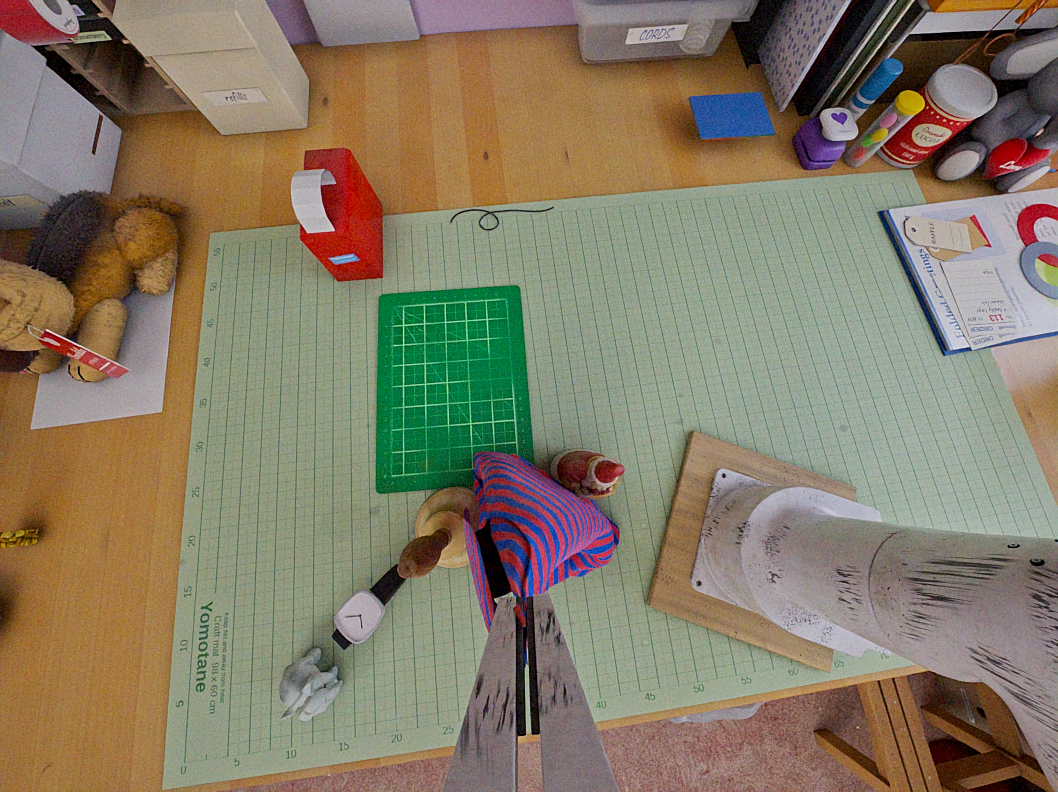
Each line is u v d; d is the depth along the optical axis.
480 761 0.069
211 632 0.361
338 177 0.385
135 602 0.368
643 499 0.401
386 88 0.533
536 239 0.475
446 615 0.370
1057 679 0.138
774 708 1.003
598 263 0.469
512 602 0.108
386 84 0.535
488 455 0.362
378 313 0.443
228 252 0.460
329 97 0.527
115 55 0.493
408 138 0.512
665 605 0.368
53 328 0.364
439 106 0.527
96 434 0.406
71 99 0.444
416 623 0.367
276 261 0.459
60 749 0.337
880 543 0.223
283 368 0.427
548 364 0.435
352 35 0.540
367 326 0.441
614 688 0.358
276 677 0.353
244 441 0.406
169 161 0.495
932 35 0.578
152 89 0.514
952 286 0.465
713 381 0.435
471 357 0.433
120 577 0.373
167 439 0.407
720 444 0.408
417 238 0.471
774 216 0.493
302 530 0.385
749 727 0.991
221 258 0.458
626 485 0.404
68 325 0.381
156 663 0.356
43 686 0.348
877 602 0.209
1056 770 0.146
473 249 0.469
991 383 0.443
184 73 0.428
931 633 0.181
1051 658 0.139
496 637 0.096
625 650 0.366
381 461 0.402
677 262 0.472
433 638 0.365
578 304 0.455
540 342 0.442
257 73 0.439
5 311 0.328
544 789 0.064
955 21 0.414
